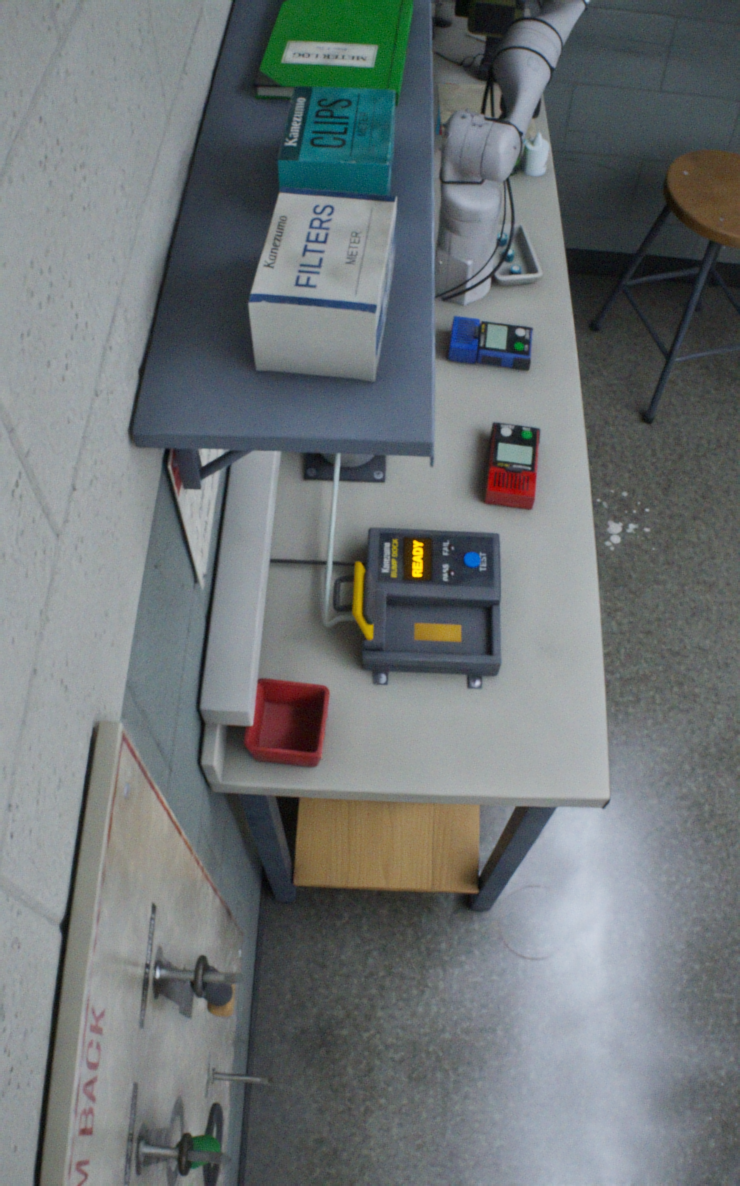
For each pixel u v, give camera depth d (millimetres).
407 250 887
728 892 2025
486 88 1454
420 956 1985
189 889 1028
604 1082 1846
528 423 1501
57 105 563
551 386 1535
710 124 2372
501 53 1412
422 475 1457
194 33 939
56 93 558
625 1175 1752
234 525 1280
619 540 2446
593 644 1325
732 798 2126
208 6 984
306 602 1362
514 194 1755
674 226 2693
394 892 2051
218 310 854
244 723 1194
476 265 1552
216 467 977
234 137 974
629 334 2774
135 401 820
